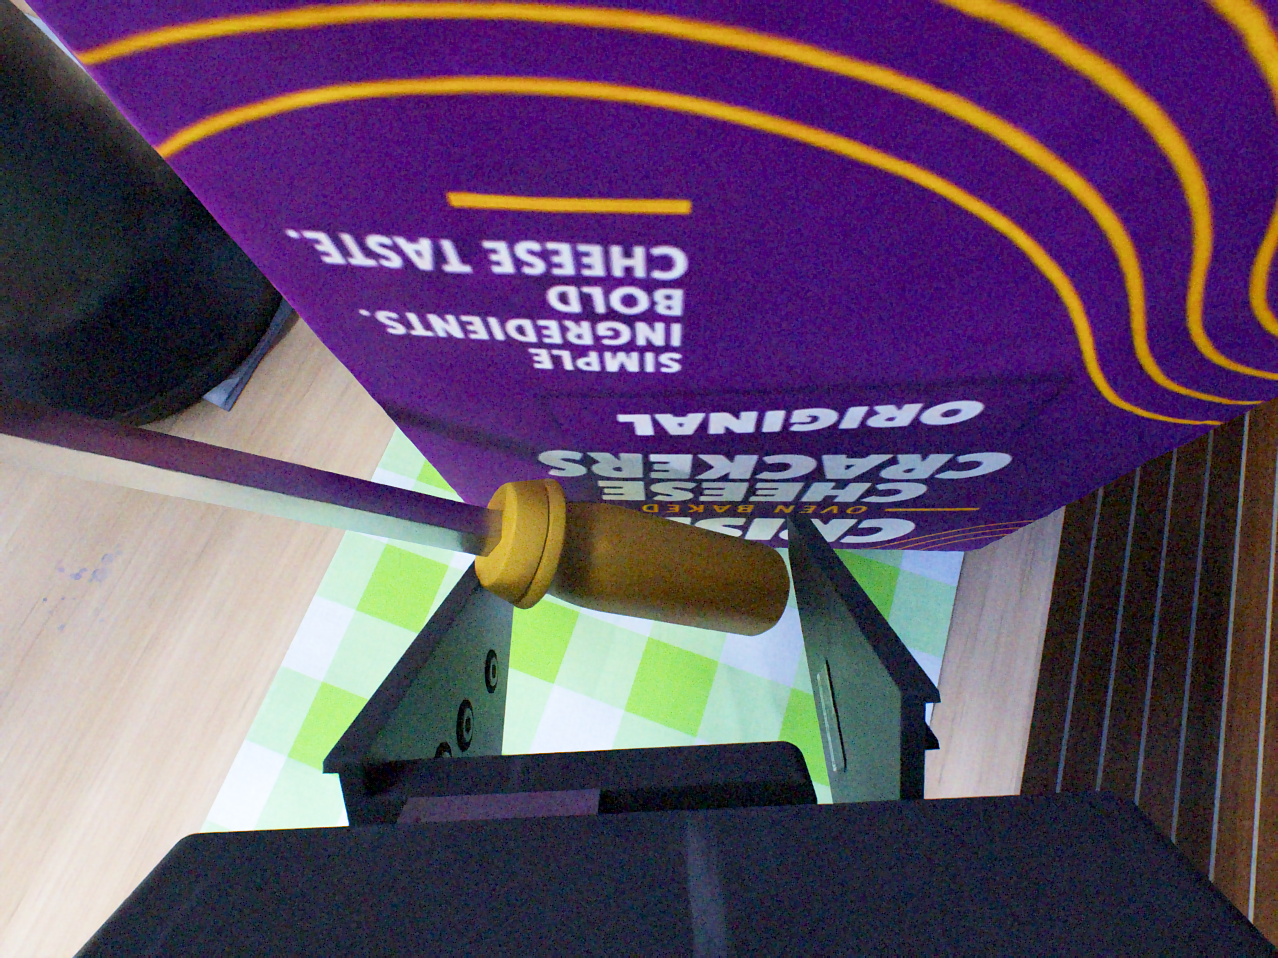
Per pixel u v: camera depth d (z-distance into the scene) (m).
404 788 0.078
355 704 0.218
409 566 0.232
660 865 0.060
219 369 0.248
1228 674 1.026
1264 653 1.033
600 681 0.217
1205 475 1.124
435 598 0.228
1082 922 0.051
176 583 0.234
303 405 0.254
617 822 0.066
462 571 0.230
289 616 0.229
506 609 0.144
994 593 0.223
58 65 0.194
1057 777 0.990
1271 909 0.929
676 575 0.134
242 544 0.238
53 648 0.229
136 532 0.241
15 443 0.090
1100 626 1.055
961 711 0.212
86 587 0.235
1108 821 0.061
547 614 0.225
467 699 0.114
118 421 0.240
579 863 0.061
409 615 0.226
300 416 0.253
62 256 0.203
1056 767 0.994
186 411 0.255
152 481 0.099
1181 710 1.012
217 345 0.243
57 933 0.202
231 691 0.222
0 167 0.179
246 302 0.247
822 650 0.123
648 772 0.078
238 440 0.250
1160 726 1.006
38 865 0.208
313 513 0.110
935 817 0.063
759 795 0.075
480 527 0.121
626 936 0.053
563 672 0.219
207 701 0.221
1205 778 0.982
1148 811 0.972
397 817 0.077
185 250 0.232
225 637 0.228
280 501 0.106
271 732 0.216
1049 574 0.224
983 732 0.209
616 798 0.076
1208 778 0.982
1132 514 1.108
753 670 0.217
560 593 0.129
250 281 0.247
